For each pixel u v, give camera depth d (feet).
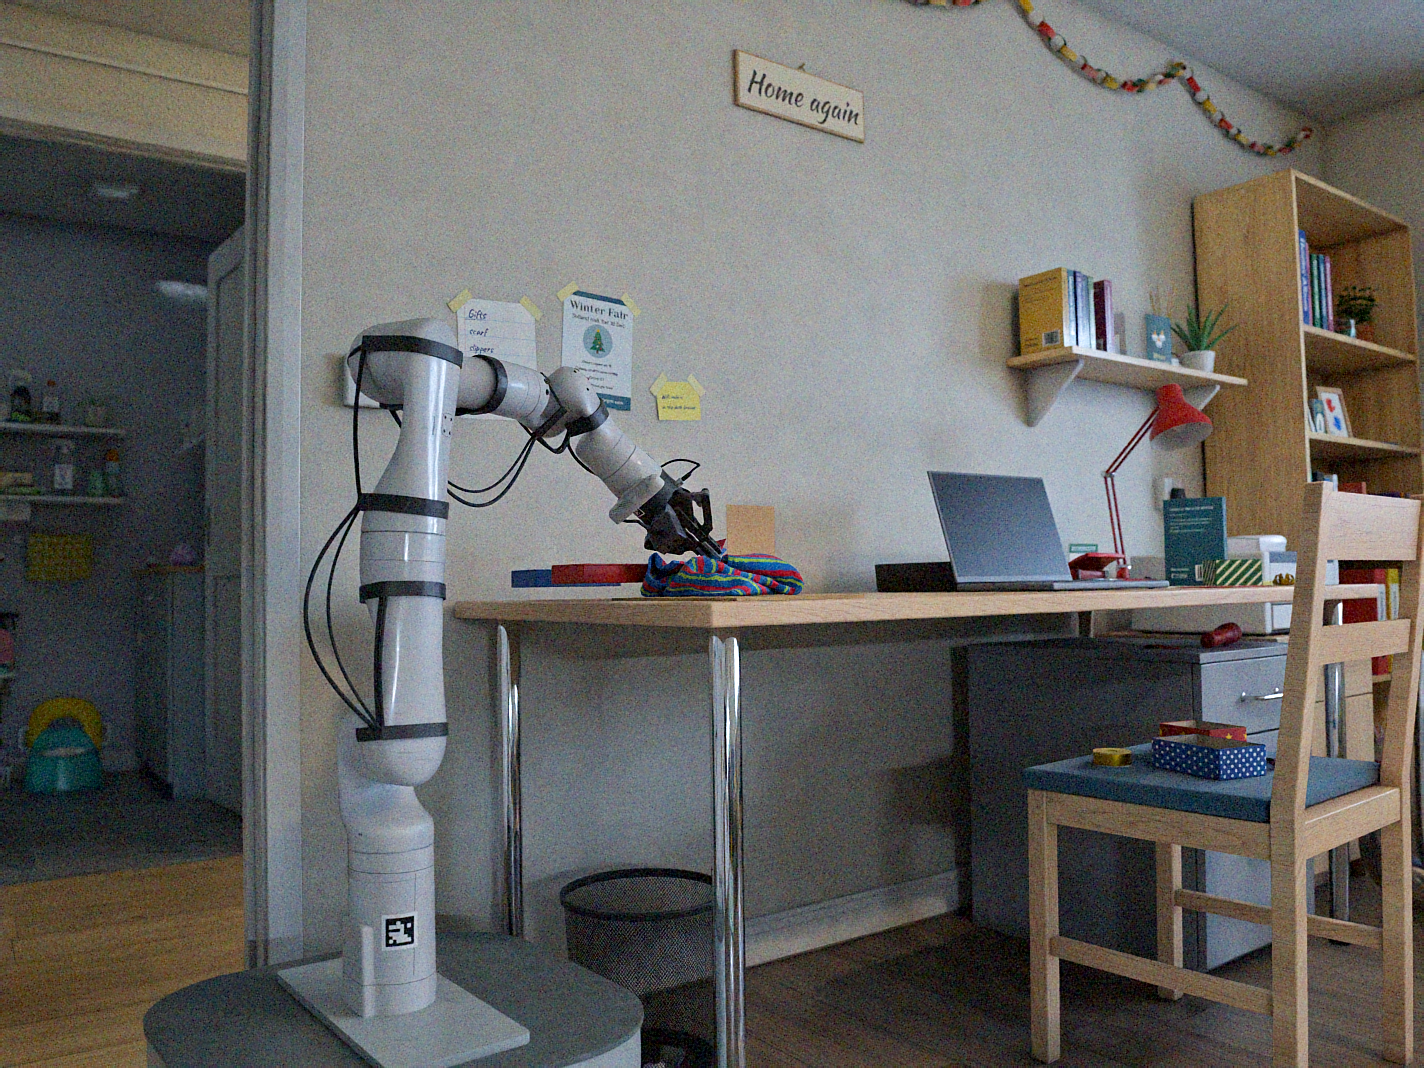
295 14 5.658
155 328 15.663
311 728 5.603
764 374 7.447
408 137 6.046
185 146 10.178
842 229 7.932
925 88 8.526
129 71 9.951
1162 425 7.735
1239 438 10.242
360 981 3.740
